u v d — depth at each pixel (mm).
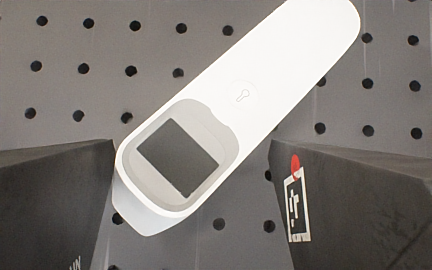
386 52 175
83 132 168
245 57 139
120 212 147
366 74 173
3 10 176
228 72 136
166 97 170
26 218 63
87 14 176
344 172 70
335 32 151
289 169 109
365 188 61
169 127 126
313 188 88
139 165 120
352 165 66
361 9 178
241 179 165
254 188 164
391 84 172
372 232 59
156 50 174
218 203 163
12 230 59
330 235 77
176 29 179
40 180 69
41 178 70
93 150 106
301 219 96
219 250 160
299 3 153
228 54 139
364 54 175
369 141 168
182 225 162
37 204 68
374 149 168
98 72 172
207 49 174
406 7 178
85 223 98
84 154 97
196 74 172
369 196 60
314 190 87
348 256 68
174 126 127
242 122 130
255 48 142
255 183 165
